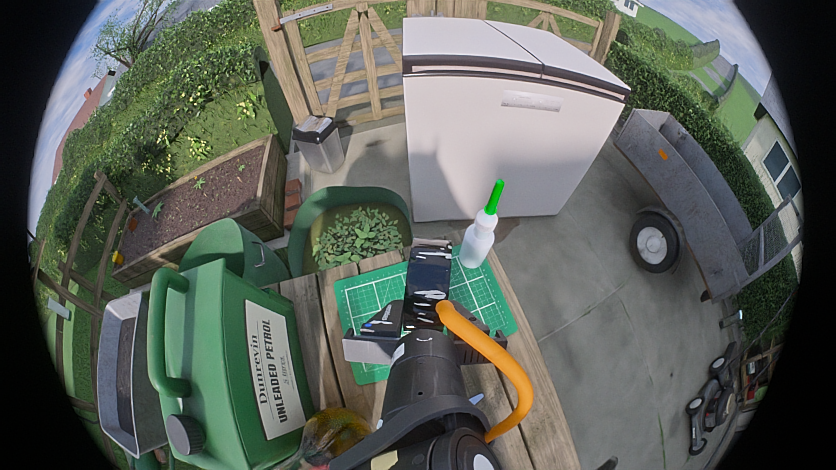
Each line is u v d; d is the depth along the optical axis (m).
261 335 0.236
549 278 1.138
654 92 1.276
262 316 0.255
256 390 0.176
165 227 1.104
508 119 0.778
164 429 0.312
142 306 0.511
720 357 0.484
